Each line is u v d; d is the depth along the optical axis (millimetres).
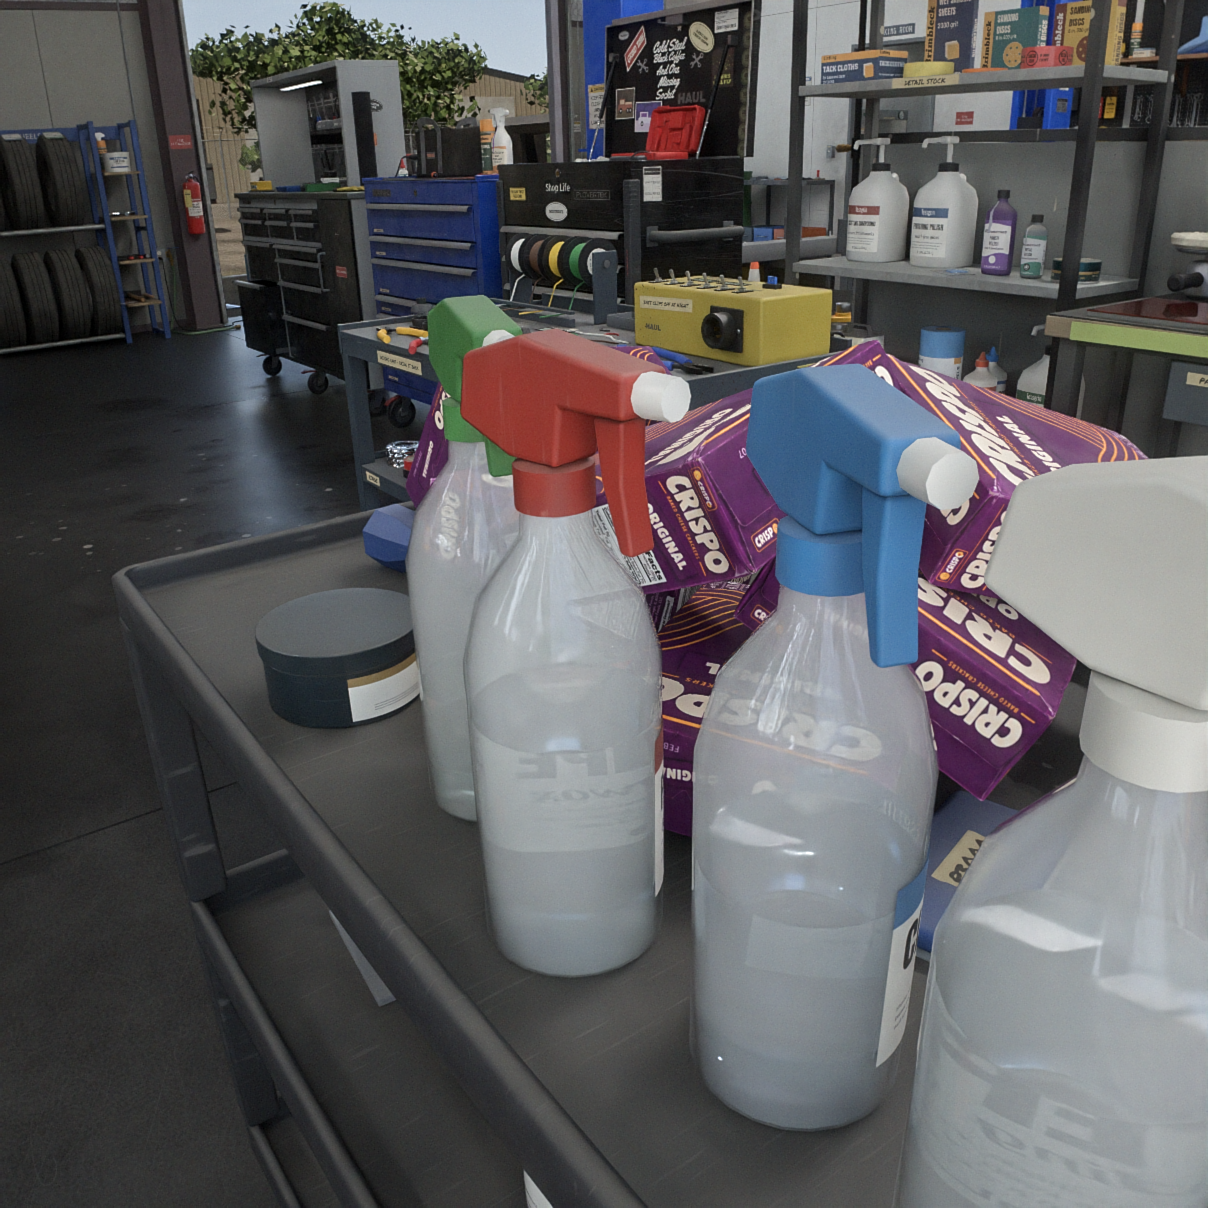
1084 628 232
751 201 9956
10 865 1897
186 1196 1263
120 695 2519
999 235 2507
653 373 364
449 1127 821
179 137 7872
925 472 263
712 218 3287
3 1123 1363
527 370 392
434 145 4452
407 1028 919
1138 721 222
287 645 681
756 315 1659
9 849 1943
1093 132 2153
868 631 305
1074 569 230
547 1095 384
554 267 2242
